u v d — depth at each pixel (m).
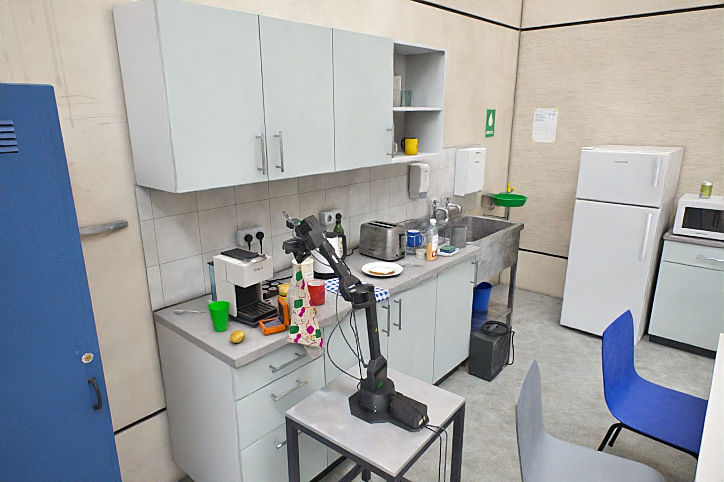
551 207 4.298
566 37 3.926
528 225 4.478
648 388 2.246
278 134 1.951
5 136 1.132
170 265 2.036
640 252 3.317
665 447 2.493
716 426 1.526
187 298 2.127
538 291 4.550
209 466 1.976
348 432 1.552
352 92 2.237
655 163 3.147
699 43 3.368
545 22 4.009
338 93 2.169
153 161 1.739
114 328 1.913
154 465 2.166
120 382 1.973
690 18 3.373
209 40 1.652
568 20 3.890
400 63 2.957
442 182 3.611
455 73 3.493
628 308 3.447
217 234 2.186
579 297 3.665
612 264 3.456
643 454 2.443
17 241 1.189
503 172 4.424
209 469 1.982
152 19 1.534
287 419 1.657
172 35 1.553
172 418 2.138
